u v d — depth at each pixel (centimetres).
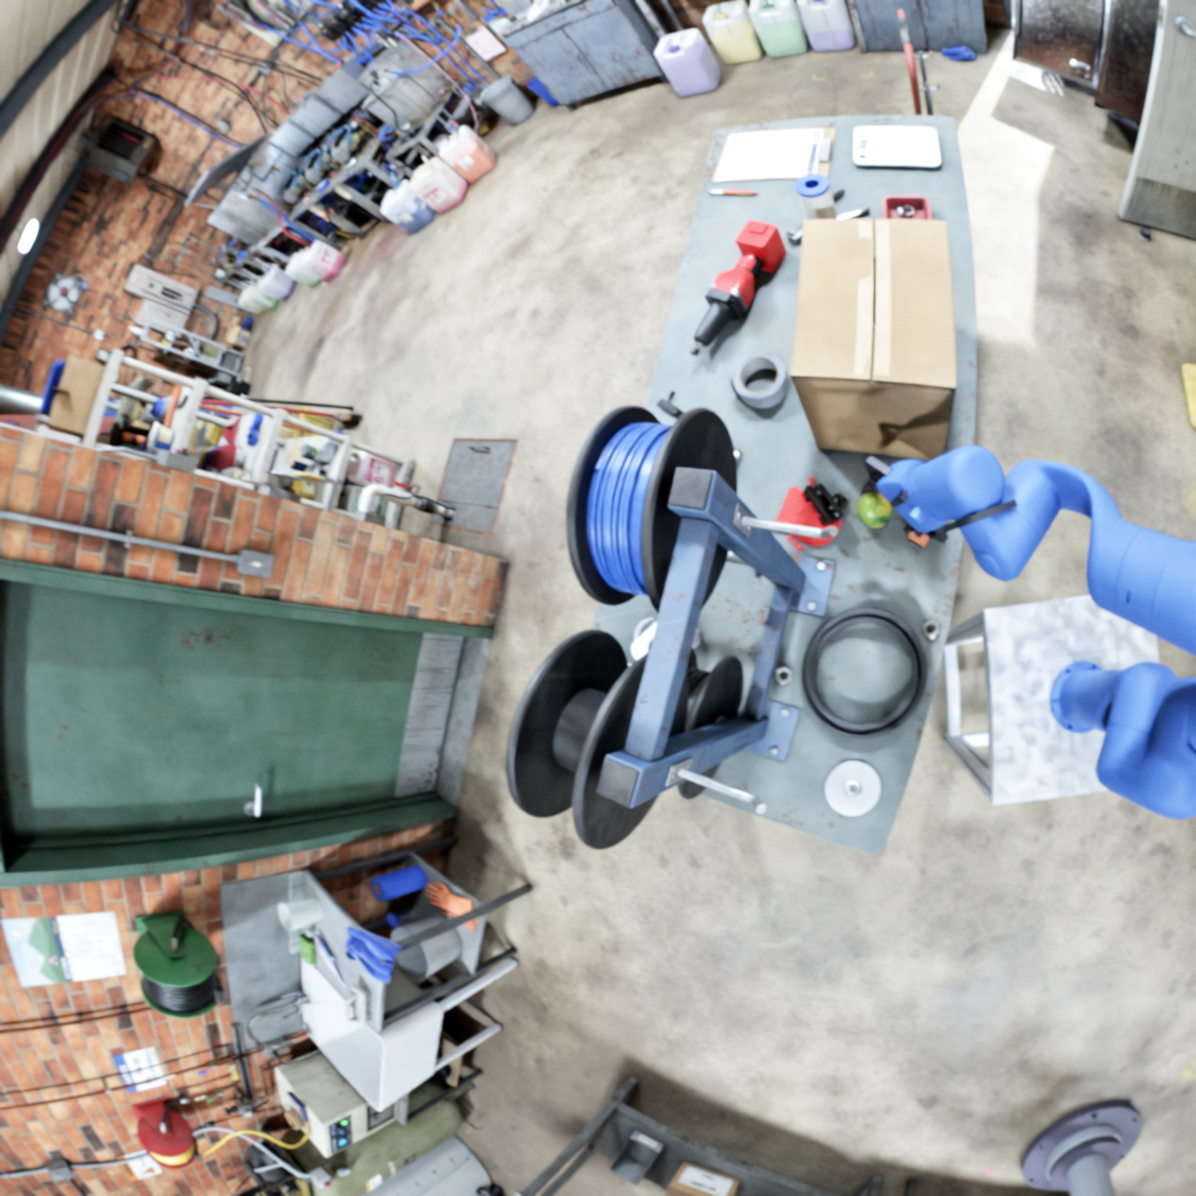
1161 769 32.0
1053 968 103.9
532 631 228.6
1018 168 128.9
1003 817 126.3
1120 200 103.4
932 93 147.4
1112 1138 56.3
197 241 463.2
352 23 206.4
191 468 133.9
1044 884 113.7
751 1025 155.0
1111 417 116.3
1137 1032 75.4
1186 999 67.3
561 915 203.9
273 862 156.5
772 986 154.7
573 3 173.7
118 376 440.2
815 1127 130.5
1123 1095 67.2
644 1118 149.3
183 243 447.7
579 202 253.0
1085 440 122.1
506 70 272.9
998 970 114.7
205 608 138.9
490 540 248.3
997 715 72.7
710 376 104.6
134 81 188.9
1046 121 116.8
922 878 136.6
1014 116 125.7
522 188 283.6
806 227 67.7
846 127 90.7
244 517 132.7
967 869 129.3
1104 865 103.1
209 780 145.8
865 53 165.4
